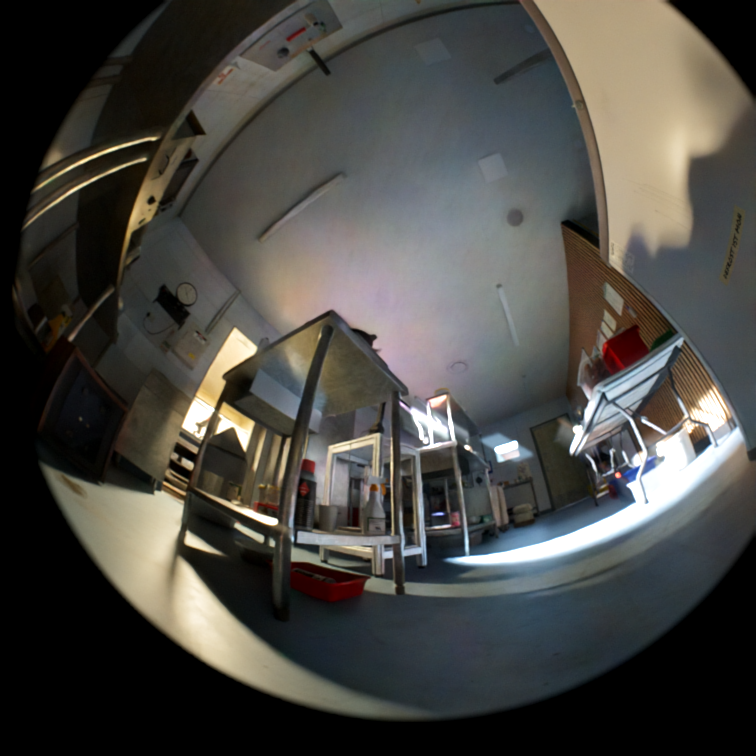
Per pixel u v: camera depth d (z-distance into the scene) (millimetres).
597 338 2282
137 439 643
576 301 2602
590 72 194
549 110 1383
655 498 475
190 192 1544
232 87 693
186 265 1788
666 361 922
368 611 244
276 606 139
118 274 486
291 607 180
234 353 3258
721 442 324
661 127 142
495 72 1196
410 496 3063
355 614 219
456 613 228
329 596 278
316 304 2726
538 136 1580
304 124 1451
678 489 350
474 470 2253
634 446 1616
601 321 2061
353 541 403
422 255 2403
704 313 213
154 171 356
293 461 413
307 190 1868
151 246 1322
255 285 2477
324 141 1590
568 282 2644
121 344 873
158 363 1229
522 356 3579
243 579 227
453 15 787
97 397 224
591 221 1987
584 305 2403
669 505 288
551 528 1205
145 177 309
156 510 324
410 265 2472
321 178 1813
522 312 2970
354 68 1160
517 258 2453
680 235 231
